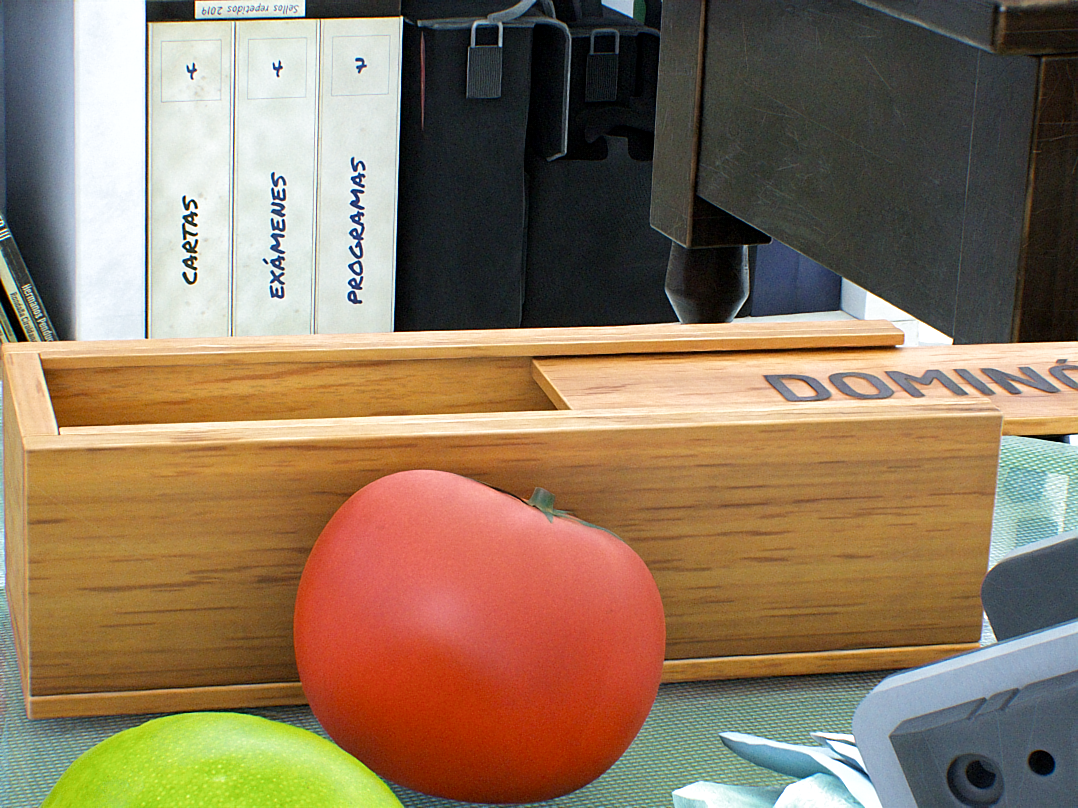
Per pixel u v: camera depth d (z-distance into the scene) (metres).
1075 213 1.209
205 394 0.579
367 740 0.484
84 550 0.520
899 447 0.555
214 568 0.528
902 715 0.319
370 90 2.720
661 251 2.896
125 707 0.532
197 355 0.572
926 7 1.213
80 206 2.629
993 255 1.226
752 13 1.431
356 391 0.587
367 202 2.754
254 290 2.736
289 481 0.526
